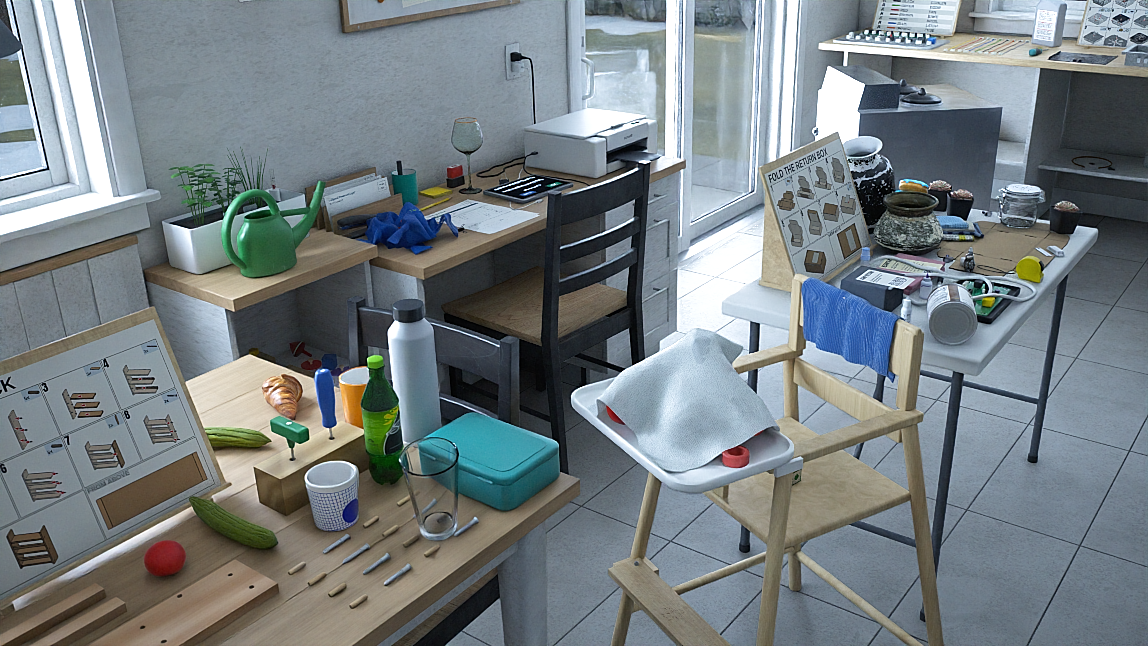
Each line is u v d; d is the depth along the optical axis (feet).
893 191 9.427
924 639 8.279
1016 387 12.158
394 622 4.912
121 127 8.335
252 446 6.314
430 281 11.672
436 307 11.845
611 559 9.347
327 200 9.852
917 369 6.549
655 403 6.338
